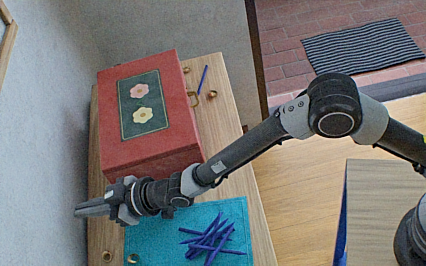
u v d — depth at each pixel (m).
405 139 0.538
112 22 1.390
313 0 2.556
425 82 2.029
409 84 2.036
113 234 0.925
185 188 0.662
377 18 2.373
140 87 0.982
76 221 0.933
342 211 1.167
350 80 0.505
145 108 0.939
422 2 2.411
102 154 0.880
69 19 1.197
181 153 0.873
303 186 1.799
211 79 1.163
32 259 0.695
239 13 1.459
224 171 0.623
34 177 0.779
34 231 0.728
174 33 1.477
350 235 0.898
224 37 1.531
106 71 1.039
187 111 0.913
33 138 0.812
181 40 1.507
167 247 0.886
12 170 0.701
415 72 2.084
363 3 2.476
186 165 0.908
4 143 0.693
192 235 0.894
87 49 1.324
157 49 1.518
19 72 0.806
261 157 1.920
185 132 0.880
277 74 2.214
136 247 0.896
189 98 1.039
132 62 1.042
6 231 0.635
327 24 2.400
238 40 1.554
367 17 2.390
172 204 0.699
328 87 0.493
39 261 0.717
